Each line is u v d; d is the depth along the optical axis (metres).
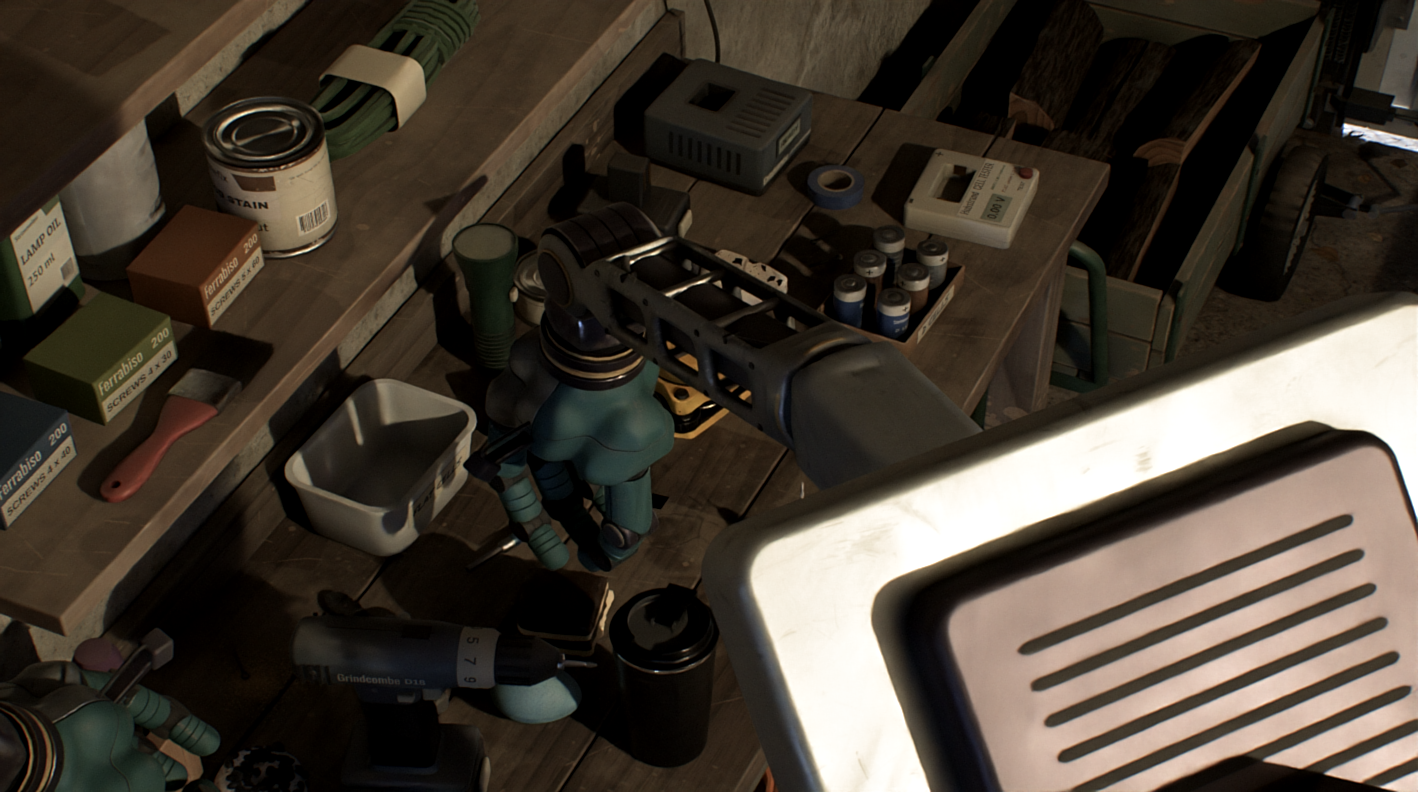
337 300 1.719
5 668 1.915
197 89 1.899
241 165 1.688
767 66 3.147
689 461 2.285
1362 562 0.832
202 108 1.897
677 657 1.888
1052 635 0.788
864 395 1.441
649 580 2.167
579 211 2.512
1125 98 3.611
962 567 0.800
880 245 2.443
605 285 1.646
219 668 2.091
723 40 2.962
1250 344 0.849
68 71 1.395
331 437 2.213
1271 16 3.643
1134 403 0.826
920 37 3.782
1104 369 3.187
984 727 0.779
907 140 2.676
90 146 1.355
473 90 1.916
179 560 2.096
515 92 1.914
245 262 1.717
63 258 1.681
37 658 1.954
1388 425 0.861
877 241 2.443
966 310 2.453
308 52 1.956
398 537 2.166
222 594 2.157
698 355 1.562
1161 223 3.345
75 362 1.603
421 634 1.828
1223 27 3.693
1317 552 0.826
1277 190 3.486
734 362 1.521
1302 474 0.824
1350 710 0.828
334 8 2.005
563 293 1.697
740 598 0.774
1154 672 0.801
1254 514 0.817
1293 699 0.820
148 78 1.390
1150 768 0.801
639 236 1.696
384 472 2.271
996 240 2.522
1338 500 0.829
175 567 2.090
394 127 1.877
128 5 1.448
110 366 1.600
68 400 1.615
